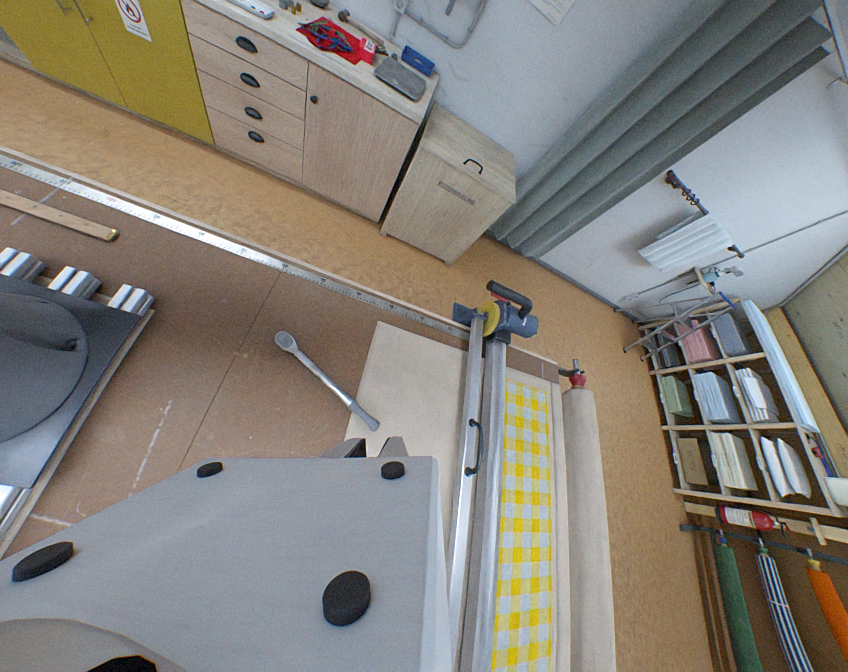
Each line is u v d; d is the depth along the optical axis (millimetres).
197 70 1122
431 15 1230
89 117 1288
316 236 1679
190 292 500
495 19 1200
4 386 262
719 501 2785
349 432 538
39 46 1065
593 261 2587
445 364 708
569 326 2597
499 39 1269
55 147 1160
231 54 1051
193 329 480
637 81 1196
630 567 1810
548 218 2053
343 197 1713
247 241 592
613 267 2602
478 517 562
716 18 960
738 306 2699
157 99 1268
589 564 687
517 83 1431
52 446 310
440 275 2045
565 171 1724
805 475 1825
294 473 62
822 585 1484
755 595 2470
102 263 446
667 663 1630
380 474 60
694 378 2609
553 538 653
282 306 573
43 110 1187
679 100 1235
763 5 847
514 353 846
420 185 1486
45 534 300
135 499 51
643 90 1262
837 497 1550
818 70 1038
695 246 2002
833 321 1966
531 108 1531
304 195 1757
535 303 2476
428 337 718
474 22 1214
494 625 509
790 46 944
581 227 2116
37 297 349
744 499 1936
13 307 285
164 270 492
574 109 1485
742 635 1684
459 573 468
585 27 1152
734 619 1750
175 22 953
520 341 2176
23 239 399
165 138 1454
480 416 693
